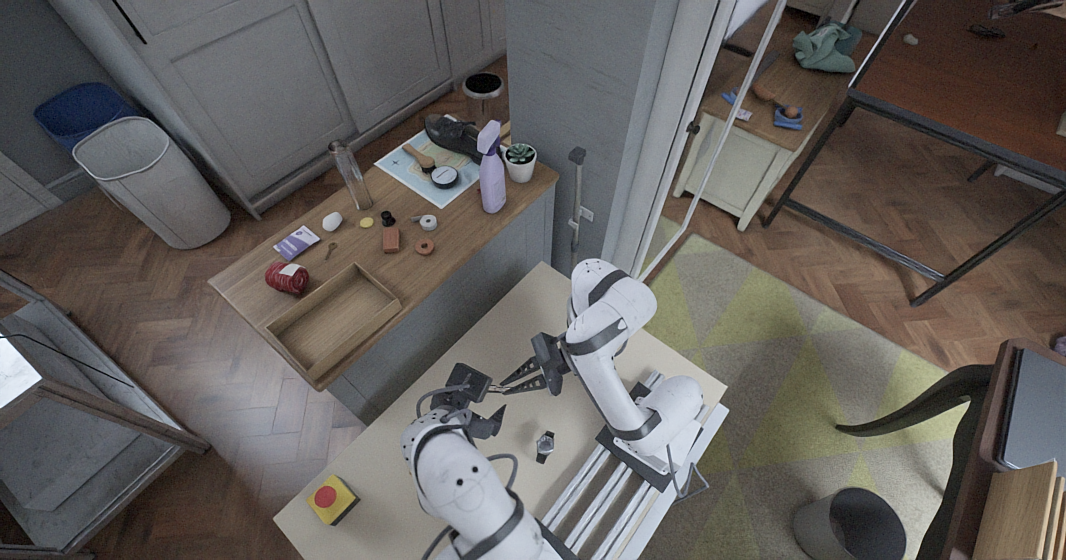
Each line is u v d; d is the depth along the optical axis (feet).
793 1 11.203
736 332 6.611
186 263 7.220
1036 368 3.380
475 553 1.570
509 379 3.367
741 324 6.684
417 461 1.903
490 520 1.593
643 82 3.429
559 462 3.345
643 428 2.393
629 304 2.386
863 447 5.740
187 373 6.221
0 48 6.417
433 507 1.625
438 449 1.791
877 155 8.738
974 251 7.487
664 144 4.024
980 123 5.164
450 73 9.369
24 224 7.627
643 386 3.543
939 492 5.462
